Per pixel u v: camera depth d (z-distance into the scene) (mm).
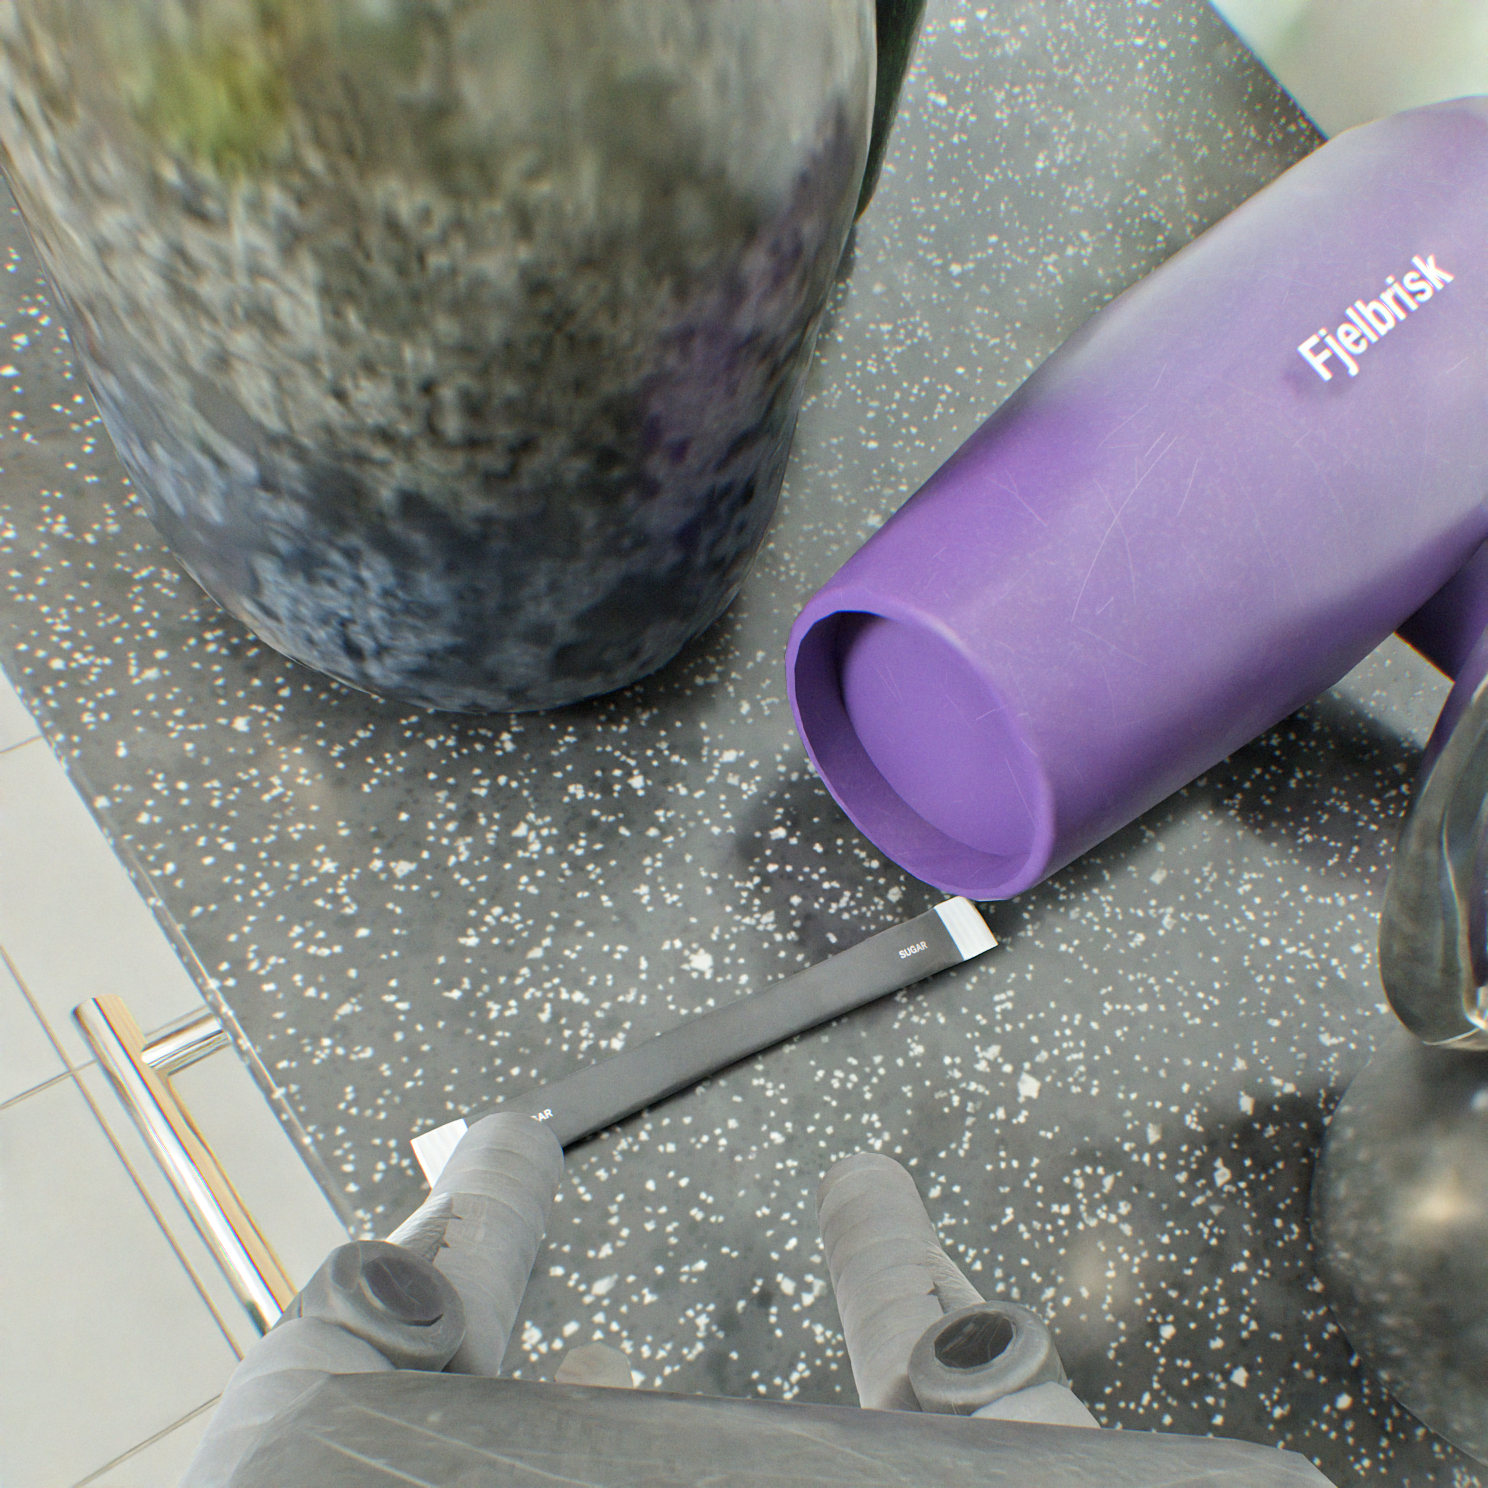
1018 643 159
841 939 214
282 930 191
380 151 113
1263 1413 206
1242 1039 228
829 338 258
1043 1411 97
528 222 120
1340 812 251
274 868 194
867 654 191
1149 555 164
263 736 201
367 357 128
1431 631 228
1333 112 321
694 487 166
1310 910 241
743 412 160
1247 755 249
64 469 207
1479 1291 155
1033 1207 207
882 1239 131
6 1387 878
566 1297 185
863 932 216
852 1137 203
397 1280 99
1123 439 168
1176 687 170
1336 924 241
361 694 207
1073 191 291
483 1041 194
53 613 199
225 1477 77
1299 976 235
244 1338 925
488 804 206
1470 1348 160
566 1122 186
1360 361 174
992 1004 217
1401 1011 169
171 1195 944
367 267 120
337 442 141
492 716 212
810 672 195
